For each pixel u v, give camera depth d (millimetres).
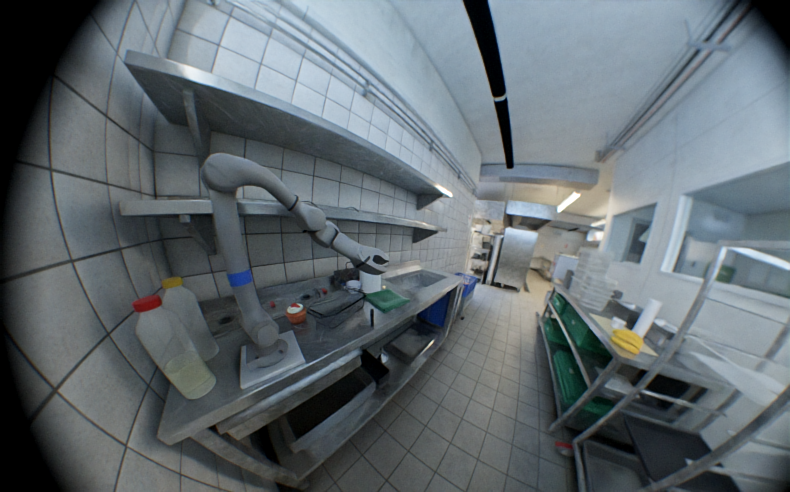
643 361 368
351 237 890
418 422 801
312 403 599
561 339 1429
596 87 577
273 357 271
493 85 756
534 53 544
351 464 496
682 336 222
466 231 2741
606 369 499
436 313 1653
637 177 911
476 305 2755
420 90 881
